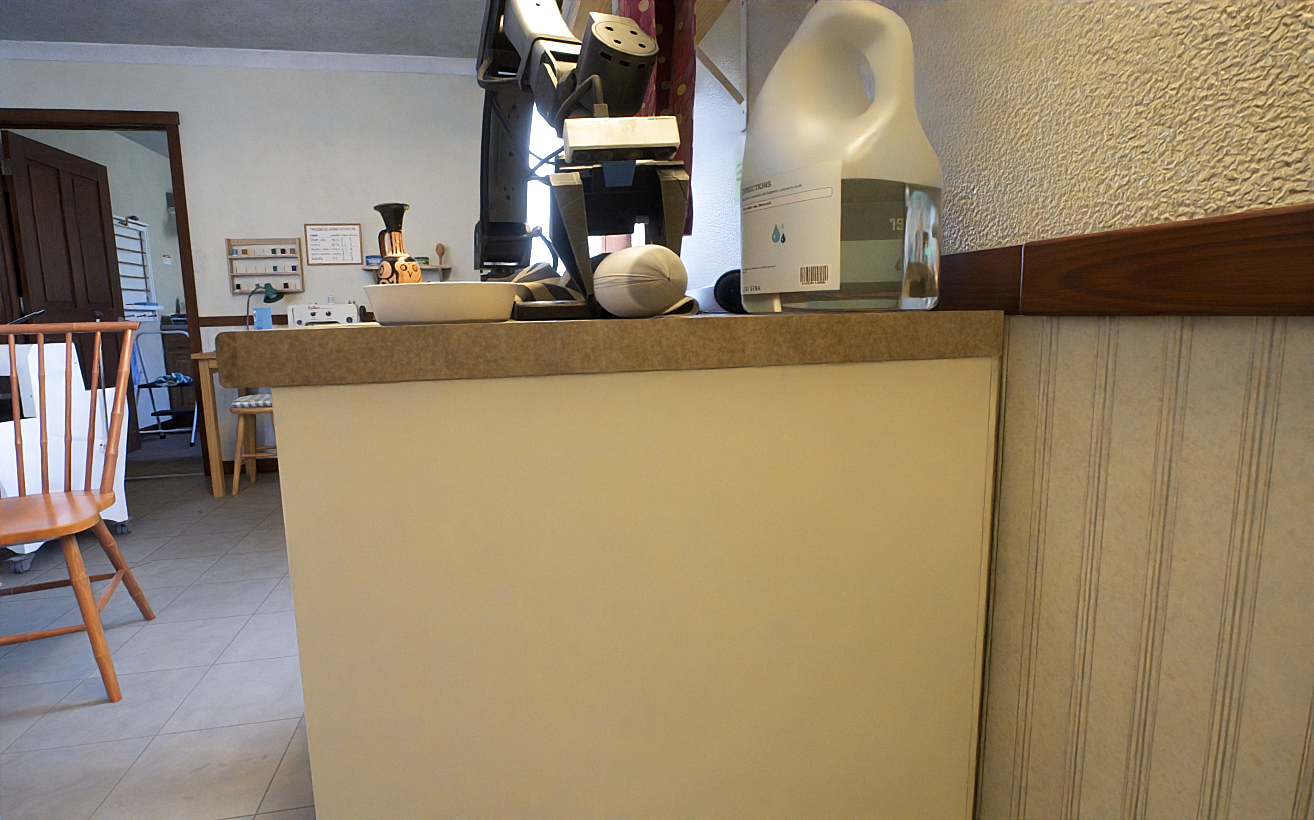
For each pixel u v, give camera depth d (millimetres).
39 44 3426
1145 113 429
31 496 1788
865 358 523
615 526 504
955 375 546
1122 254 438
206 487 3629
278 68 3709
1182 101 405
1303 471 353
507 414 476
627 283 487
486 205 902
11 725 1478
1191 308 396
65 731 1454
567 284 672
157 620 1999
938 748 593
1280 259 349
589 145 503
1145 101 429
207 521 3000
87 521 1569
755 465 520
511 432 479
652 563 513
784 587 539
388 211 880
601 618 511
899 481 548
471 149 3972
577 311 555
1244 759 389
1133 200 441
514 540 489
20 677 1684
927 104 643
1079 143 479
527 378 476
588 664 514
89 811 1210
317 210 3847
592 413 489
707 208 1312
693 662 532
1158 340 429
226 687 1621
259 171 3759
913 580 563
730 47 1143
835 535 542
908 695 578
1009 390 559
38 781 1292
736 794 556
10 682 1660
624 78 552
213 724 1471
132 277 5220
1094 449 481
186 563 2475
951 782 601
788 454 524
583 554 501
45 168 3908
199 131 3672
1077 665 504
